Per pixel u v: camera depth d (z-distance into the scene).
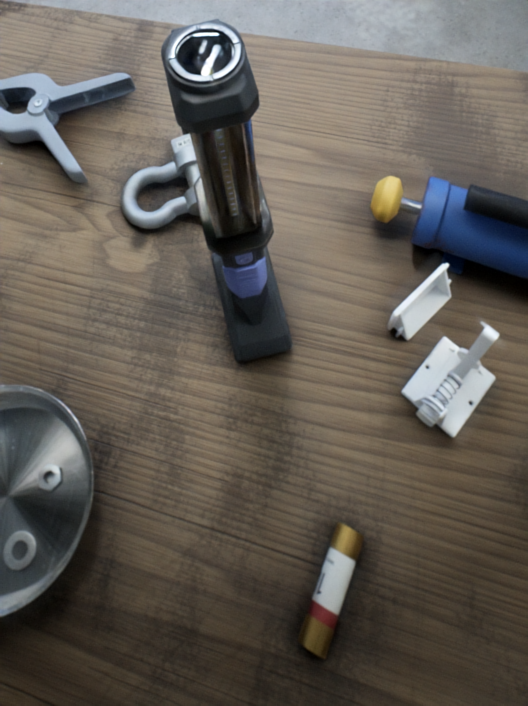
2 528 0.496
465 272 0.575
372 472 0.499
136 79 0.736
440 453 0.501
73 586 0.480
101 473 0.519
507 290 0.563
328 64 0.717
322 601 0.444
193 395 0.544
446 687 0.427
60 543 0.486
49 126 0.672
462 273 0.575
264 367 0.550
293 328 0.565
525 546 0.464
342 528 0.466
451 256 0.576
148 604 0.469
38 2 2.065
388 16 1.875
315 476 0.502
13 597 0.465
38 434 0.529
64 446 0.522
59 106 0.716
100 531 0.498
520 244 0.526
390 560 0.468
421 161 0.640
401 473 0.497
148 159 0.676
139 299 0.594
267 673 0.441
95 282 0.608
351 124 0.672
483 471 0.491
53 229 0.643
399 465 0.500
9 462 0.520
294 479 0.502
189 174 0.633
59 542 0.486
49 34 0.789
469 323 0.551
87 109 0.720
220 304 0.584
